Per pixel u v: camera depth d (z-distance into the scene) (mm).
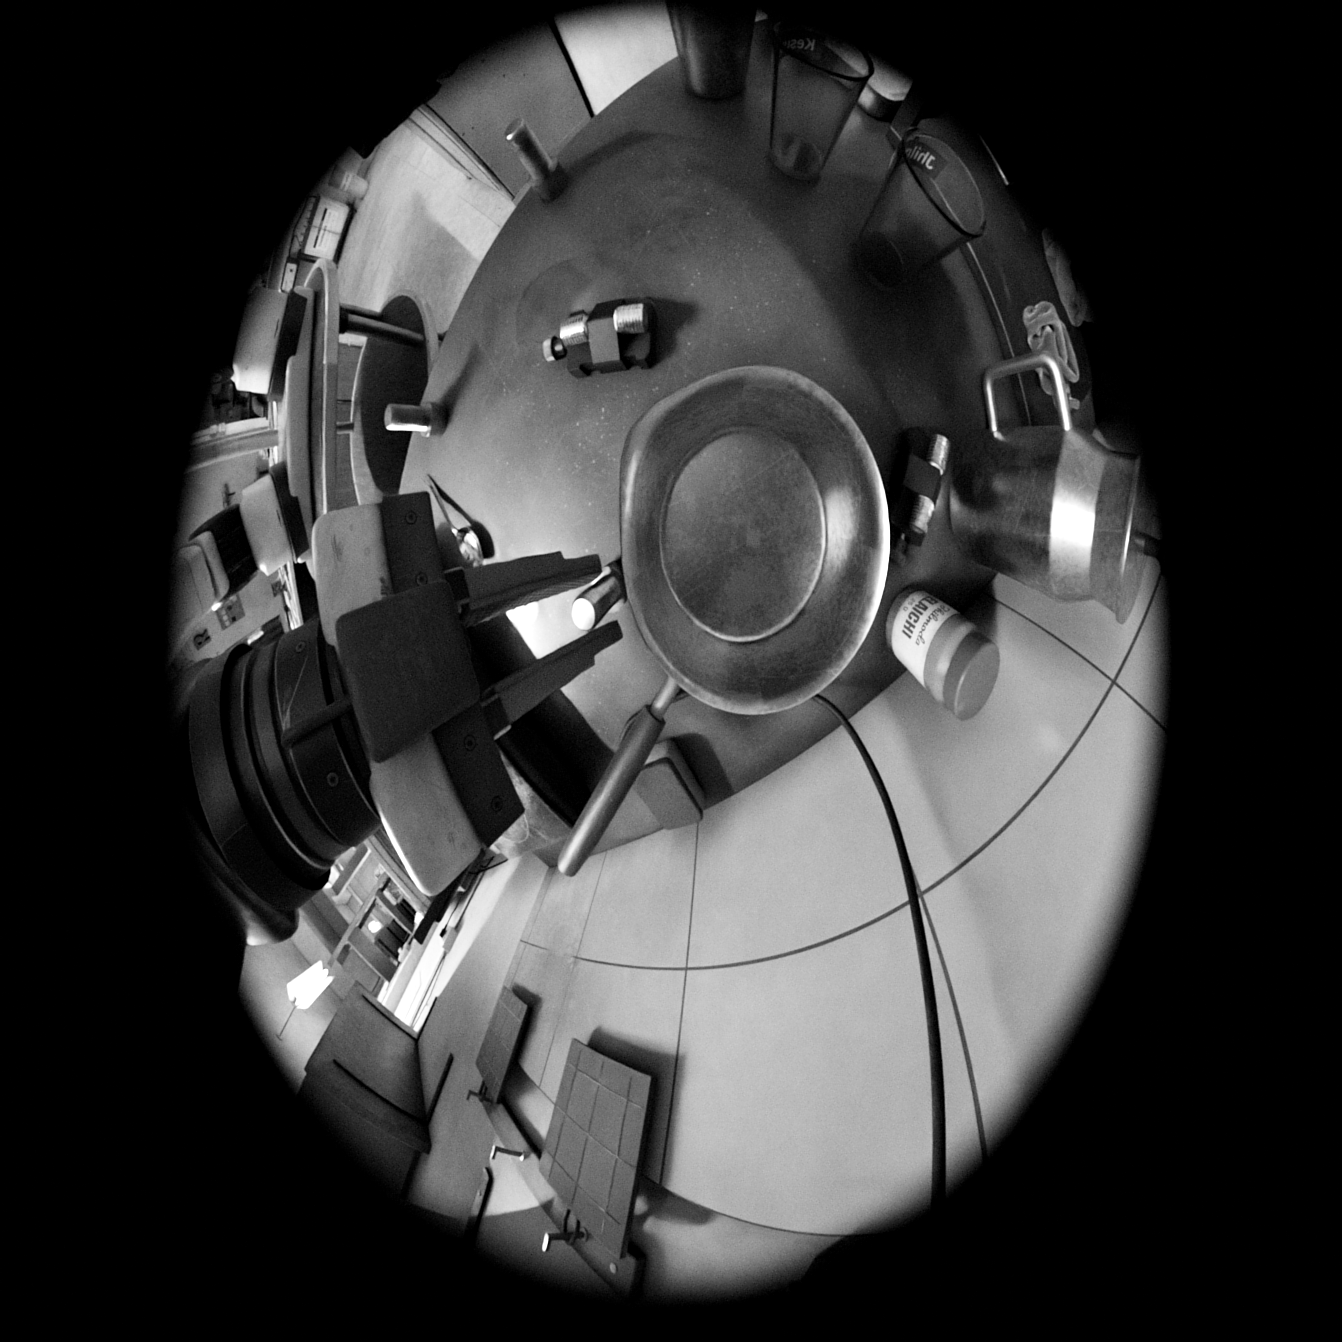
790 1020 93
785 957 126
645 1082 95
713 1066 94
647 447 110
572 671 129
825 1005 86
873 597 110
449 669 55
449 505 202
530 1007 203
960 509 113
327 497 164
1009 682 89
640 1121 71
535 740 266
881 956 83
